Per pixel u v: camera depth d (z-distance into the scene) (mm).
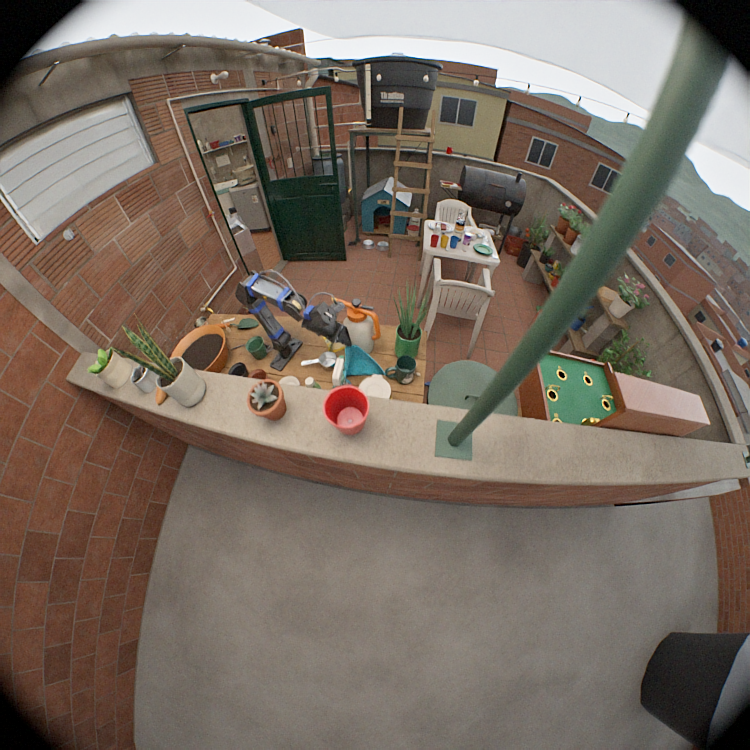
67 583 545
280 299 714
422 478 823
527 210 3052
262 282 736
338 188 2107
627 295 1234
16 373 437
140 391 667
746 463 451
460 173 2839
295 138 2220
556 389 1048
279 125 1837
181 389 564
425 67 1297
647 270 1256
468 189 2444
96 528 839
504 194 2376
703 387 776
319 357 1039
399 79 1396
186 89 735
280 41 1317
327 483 1662
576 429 607
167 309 1368
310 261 2998
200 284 1636
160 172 923
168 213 1120
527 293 2740
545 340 231
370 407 647
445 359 2182
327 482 1603
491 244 1994
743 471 441
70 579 573
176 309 1449
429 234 2026
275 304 741
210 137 2414
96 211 647
